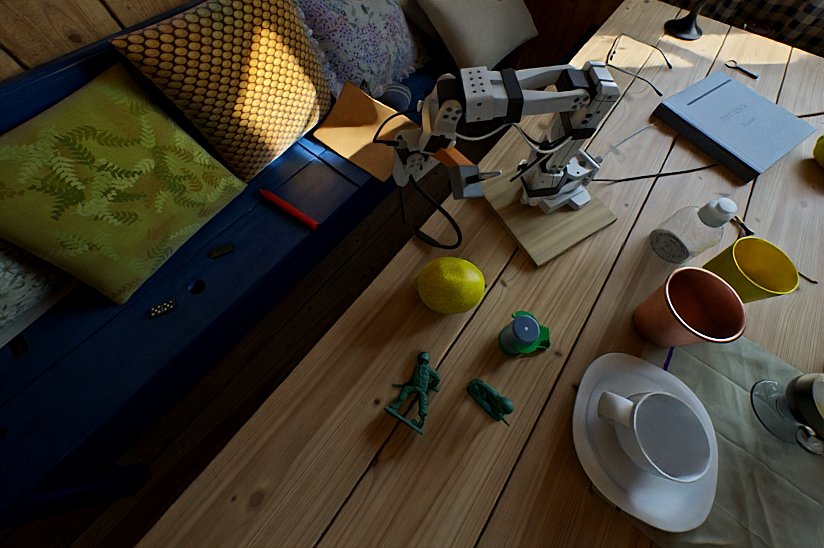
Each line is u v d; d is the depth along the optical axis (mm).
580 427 395
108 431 731
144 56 657
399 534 356
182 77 702
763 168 613
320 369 437
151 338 722
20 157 592
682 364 455
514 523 364
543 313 486
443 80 363
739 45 878
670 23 908
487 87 346
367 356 448
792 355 467
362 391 426
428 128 370
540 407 423
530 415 418
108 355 702
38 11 621
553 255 521
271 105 852
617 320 485
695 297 442
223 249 829
